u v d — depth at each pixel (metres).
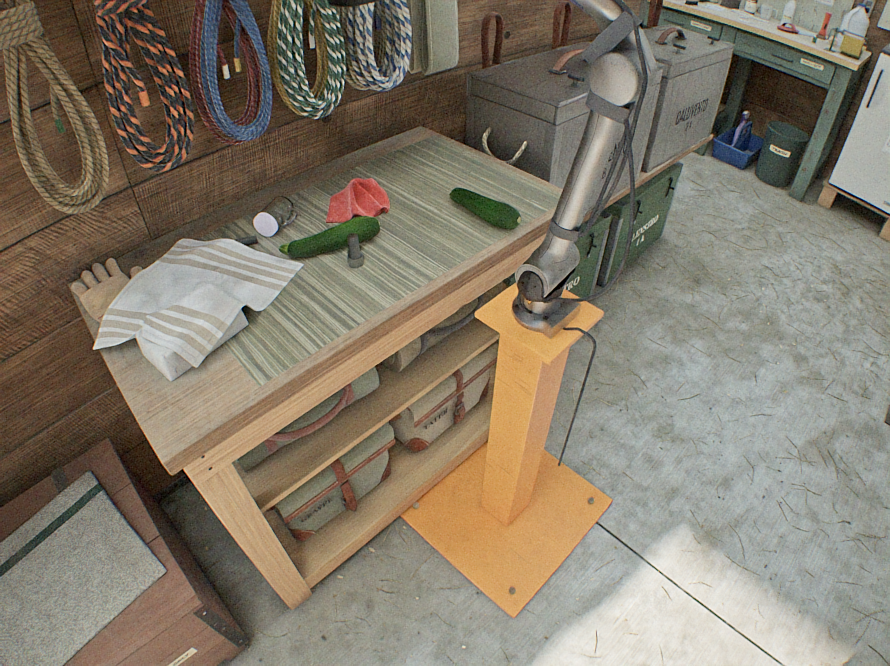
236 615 1.244
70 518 0.962
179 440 0.710
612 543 1.415
